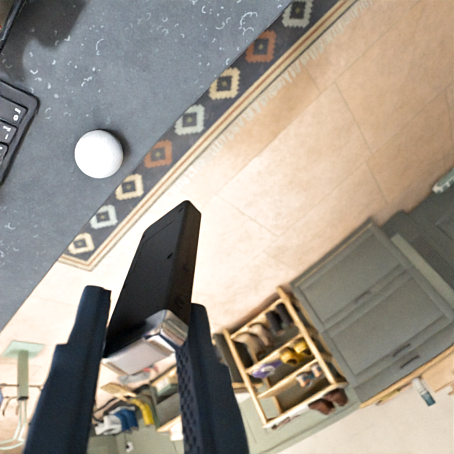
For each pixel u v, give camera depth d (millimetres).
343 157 1617
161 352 107
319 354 1952
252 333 2524
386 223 2294
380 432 1819
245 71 1098
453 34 1303
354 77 1286
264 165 1456
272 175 1519
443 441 1604
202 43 261
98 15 218
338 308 2033
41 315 1603
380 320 1836
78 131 275
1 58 212
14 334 1629
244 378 2217
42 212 317
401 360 1671
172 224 167
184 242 147
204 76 284
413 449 1676
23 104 234
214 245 1724
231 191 1494
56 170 292
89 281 1559
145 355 107
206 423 84
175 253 137
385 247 1978
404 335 1717
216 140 1266
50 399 74
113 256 1500
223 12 249
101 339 100
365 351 1823
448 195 2175
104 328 105
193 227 164
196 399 91
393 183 1971
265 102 1224
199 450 78
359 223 2151
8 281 362
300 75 1192
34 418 68
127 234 1439
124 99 271
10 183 282
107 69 248
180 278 127
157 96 281
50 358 1923
